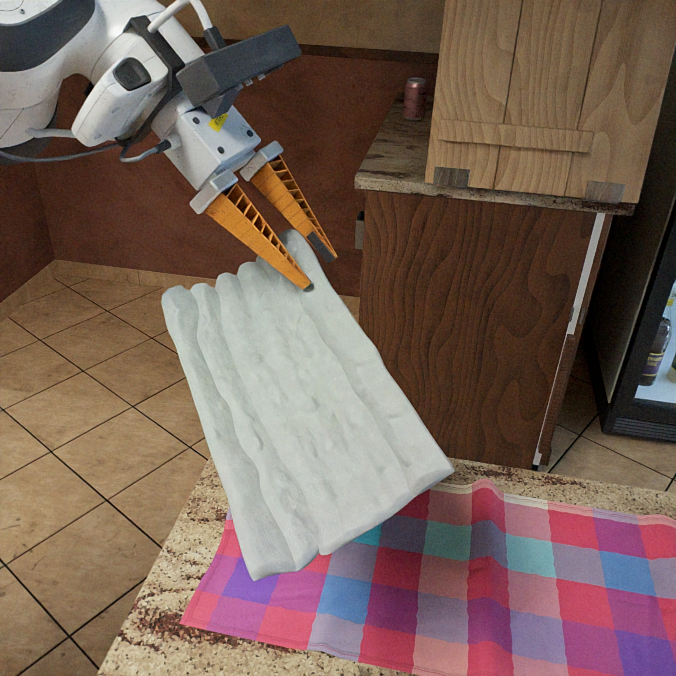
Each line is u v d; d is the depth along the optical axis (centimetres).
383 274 174.3
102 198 282.3
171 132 54.6
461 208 160.8
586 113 144.6
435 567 67.0
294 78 240.5
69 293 293.6
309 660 58.6
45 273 297.5
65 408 228.3
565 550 69.4
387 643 60.0
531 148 149.1
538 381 182.3
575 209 155.6
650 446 221.2
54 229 295.4
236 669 57.7
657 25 136.3
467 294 172.6
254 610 62.4
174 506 193.2
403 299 177.1
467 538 70.0
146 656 58.4
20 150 57.3
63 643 157.0
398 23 224.5
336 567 66.6
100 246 295.4
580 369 257.0
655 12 135.6
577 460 214.5
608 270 241.6
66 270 305.6
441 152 153.0
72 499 194.2
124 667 57.5
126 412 227.5
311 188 261.6
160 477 202.6
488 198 158.2
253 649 59.3
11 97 49.7
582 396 242.8
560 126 146.4
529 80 144.3
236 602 63.1
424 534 70.5
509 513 73.3
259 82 243.7
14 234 273.4
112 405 230.4
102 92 48.4
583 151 145.7
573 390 245.6
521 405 187.6
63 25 48.3
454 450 201.0
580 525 72.2
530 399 186.0
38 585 169.9
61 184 282.6
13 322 272.6
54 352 255.7
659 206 191.5
